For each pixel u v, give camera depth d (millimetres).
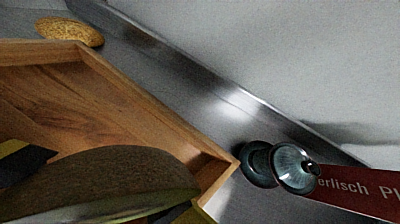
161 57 251
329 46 172
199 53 260
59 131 131
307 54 189
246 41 206
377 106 214
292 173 162
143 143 158
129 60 235
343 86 208
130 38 240
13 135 116
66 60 170
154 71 247
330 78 205
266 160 178
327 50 176
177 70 265
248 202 185
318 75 208
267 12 167
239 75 268
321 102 248
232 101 283
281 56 205
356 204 171
